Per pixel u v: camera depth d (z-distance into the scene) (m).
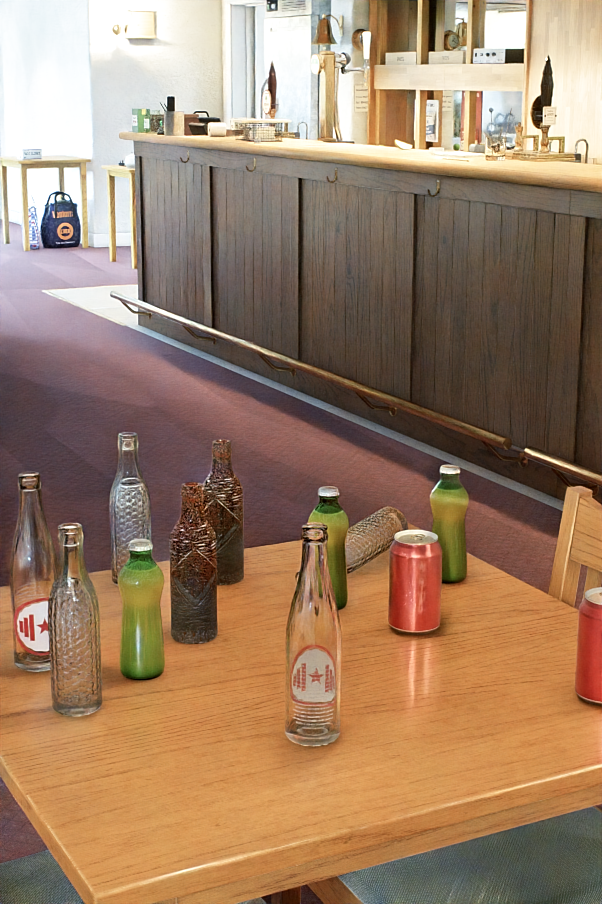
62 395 6.671
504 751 1.515
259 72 12.445
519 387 5.209
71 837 1.343
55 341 8.017
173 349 7.794
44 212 12.318
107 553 4.468
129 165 10.900
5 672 1.712
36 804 1.403
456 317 5.525
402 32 9.105
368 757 1.501
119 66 12.147
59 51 12.681
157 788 1.435
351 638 1.818
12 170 14.342
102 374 7.142
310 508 4.937
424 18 8.561
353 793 1.426
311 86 9.338
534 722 1.583
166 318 7.629
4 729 1.564
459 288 5.484
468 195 5.330
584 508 2.079
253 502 5.006
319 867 1.397
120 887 1.261
